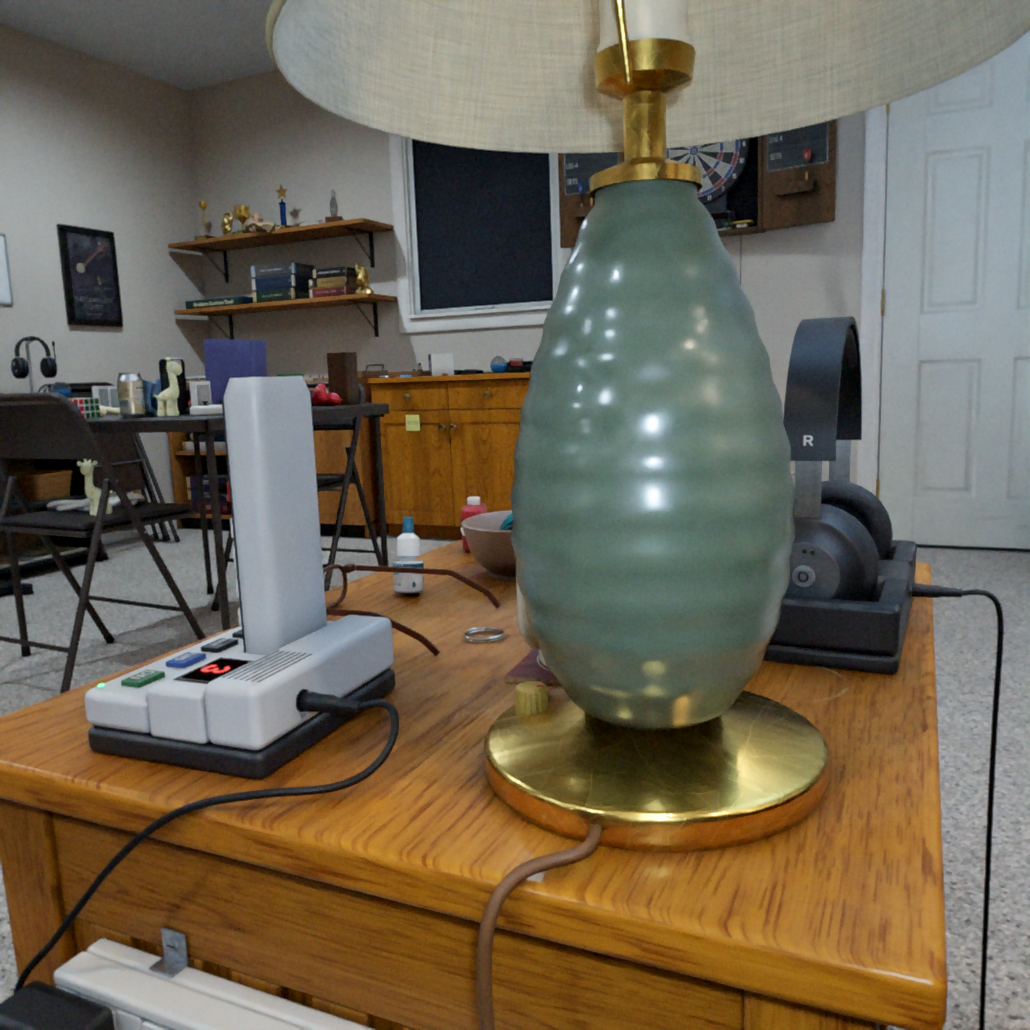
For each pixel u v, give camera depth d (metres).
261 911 0.417
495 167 4.289
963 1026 1.039
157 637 2.811
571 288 0.363
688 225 0.352
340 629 0.502
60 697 0.540
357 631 0.497
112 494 2.601
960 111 3.417
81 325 4.389
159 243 4.819
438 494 4.238
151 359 4.799
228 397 0.467
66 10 3.844
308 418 0.504
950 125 3.438
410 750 0.445
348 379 2.846
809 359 0.564
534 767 0.379
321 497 4.477
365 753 0.443
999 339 3.487
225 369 2.639
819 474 0.551
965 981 1.115
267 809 0.388
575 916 0.315
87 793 0.420
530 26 0.490
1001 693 2.075
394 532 4.475
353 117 0.434
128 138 4.603
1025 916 1.240
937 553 3.613
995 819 1.507
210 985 0.428
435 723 0.478
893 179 3.553
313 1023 0.400
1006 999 1.080
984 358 3.520
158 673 0.464
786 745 0.388
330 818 0.378
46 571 3.918
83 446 2.199
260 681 0.419
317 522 0.515
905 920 0.294
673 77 0.356
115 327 4.576
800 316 3.784
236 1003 0.417
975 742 1.815
